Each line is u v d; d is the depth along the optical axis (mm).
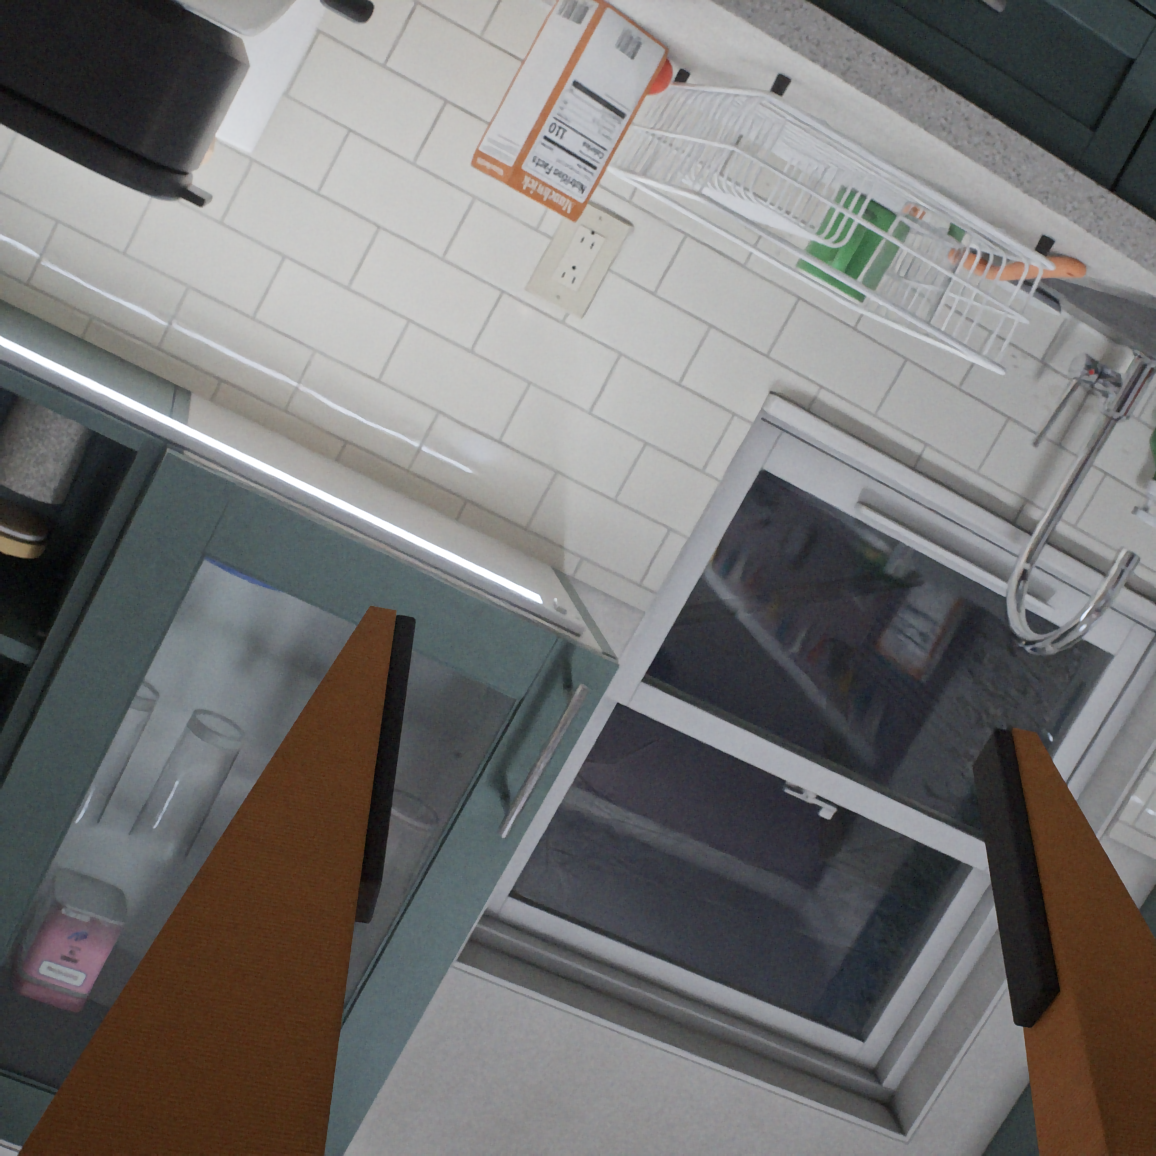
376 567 1683
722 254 1996
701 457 2057
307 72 1855
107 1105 127
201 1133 127
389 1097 2219
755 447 2166
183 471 1622
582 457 2030
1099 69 1436
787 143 1735
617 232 1961
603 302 1985
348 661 167
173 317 1898
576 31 1625
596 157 1712
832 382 2063
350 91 1869
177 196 1107
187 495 1629
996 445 2125
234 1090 130
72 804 1688
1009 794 177
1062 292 1957
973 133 1381
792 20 1330
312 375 1944
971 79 1410
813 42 1338
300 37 1696
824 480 2195
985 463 2129
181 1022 134
